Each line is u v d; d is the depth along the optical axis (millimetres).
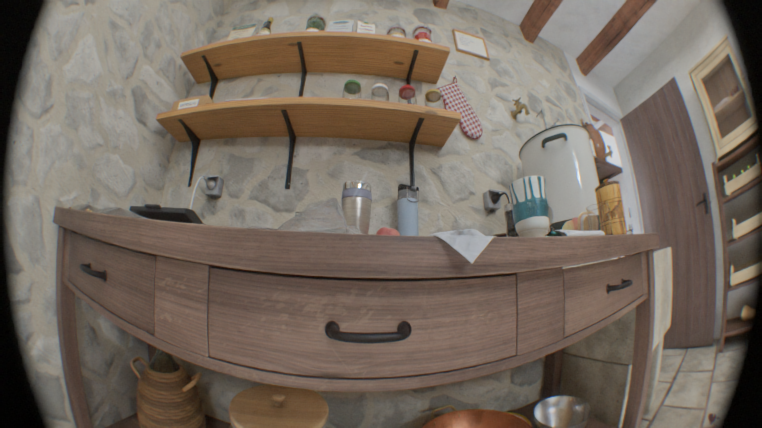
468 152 1045
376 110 805
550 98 1258
